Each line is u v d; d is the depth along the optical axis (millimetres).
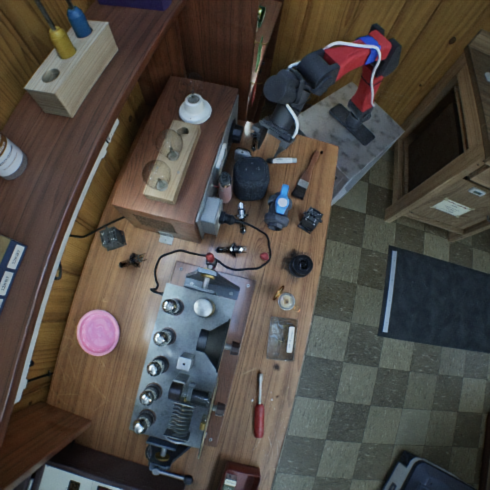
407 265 1684
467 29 1013
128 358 713
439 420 1443
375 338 1552
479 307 1657
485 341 1598
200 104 672
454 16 983
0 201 360
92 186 751
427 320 1602
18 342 314
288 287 805
